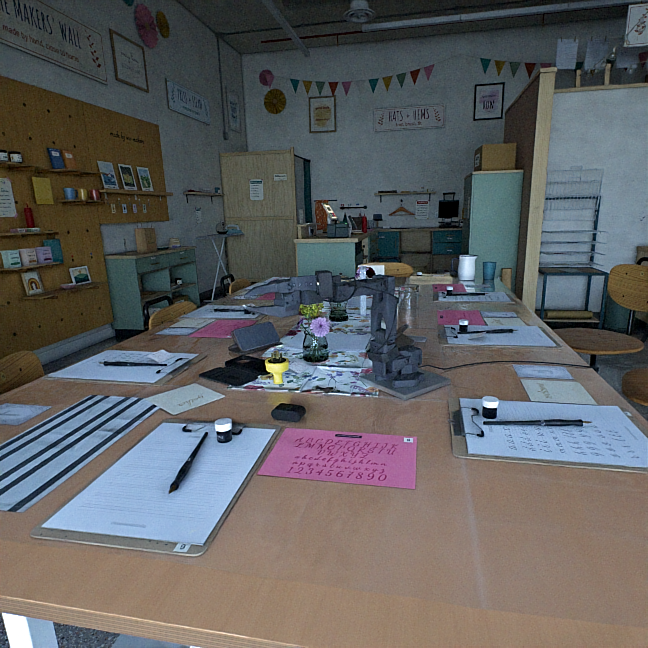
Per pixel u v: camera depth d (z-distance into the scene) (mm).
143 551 558
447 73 6955
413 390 997
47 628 754
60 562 543
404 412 921
